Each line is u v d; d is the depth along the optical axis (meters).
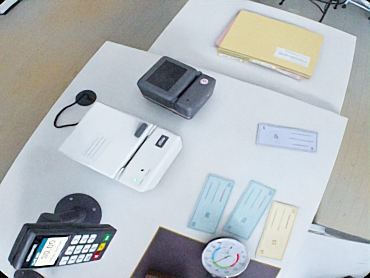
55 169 0.502
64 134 0.528
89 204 0.473
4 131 1.315
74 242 0.300
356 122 1.317
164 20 1.566
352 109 1.344
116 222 0.467
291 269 0.525
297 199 0.478
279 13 0.682
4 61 1.485
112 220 0.468
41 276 0.423
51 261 0.273
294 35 0.632
